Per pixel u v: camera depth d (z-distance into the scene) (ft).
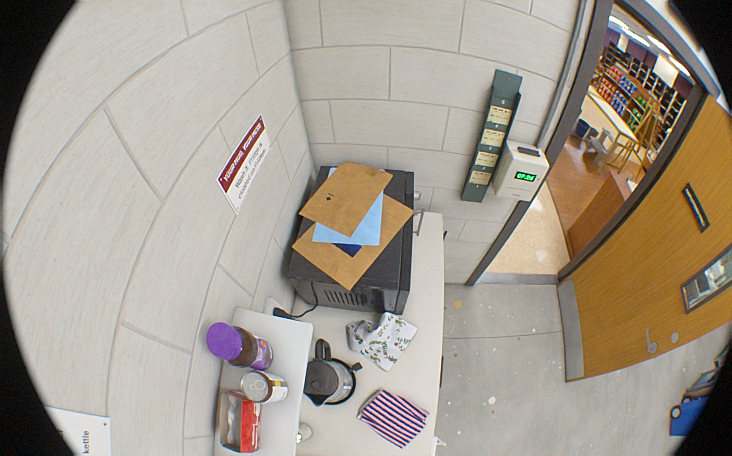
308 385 1.979
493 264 6.627
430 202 3.963
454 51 2.008
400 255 2.534
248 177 1.900
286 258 2.895
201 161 1.292
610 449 2.586
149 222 0.909
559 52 1.627
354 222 2.737
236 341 1.171
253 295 2.120
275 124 2.228
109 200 0.622
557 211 7.615
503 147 2.778
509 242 6.992
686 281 1.461
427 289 3.254
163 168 0.969
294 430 1.297
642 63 10.257
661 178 2.173
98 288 0.547
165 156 0.967
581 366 4.064
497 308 5.935
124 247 0.734
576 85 1.830
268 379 1.224
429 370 2.678
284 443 1.228
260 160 2.058
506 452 3.709
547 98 2.149
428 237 3.678
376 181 3.056
